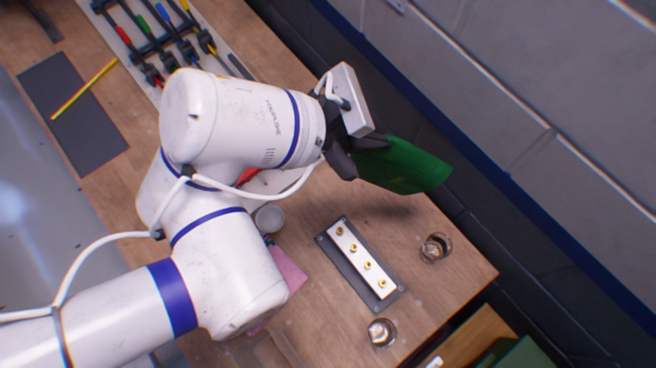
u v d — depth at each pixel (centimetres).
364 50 87.7
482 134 71.4
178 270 42.3
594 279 71.2
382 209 103.4
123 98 117.0
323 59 110.9
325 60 110.3
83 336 36.7
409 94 83.5
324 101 56.5
